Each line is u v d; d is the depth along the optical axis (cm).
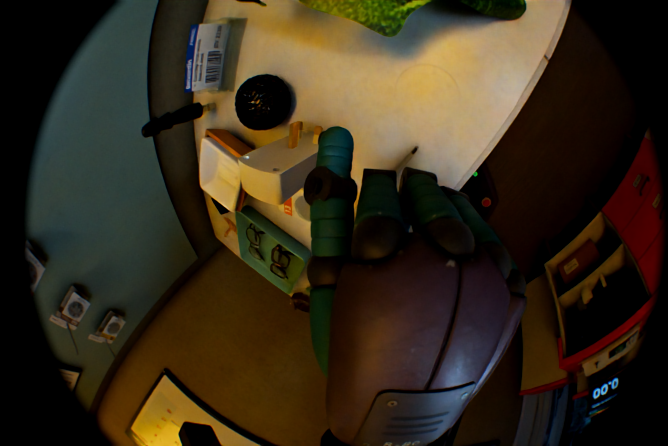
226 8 9.6
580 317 40.0
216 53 13.6
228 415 27.1
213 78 16.3
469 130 12.5
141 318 26.9
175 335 35.8
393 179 8.2
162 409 15.7
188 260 43.6
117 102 7.7
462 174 15.1
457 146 13.8
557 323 50.8
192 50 10.5
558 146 48.7
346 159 7.4
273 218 32.1
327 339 5.3
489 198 68.6
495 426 34.5
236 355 41.8
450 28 7.4
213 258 58.5
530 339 65.2
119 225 17.3
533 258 91.3
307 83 15.6
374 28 6.3
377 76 12.9
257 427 27.9
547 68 28.5
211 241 54.8
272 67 15.3
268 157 13.1
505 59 6.9
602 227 31.6
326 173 6.9
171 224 32.2
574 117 32.4
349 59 12.7
